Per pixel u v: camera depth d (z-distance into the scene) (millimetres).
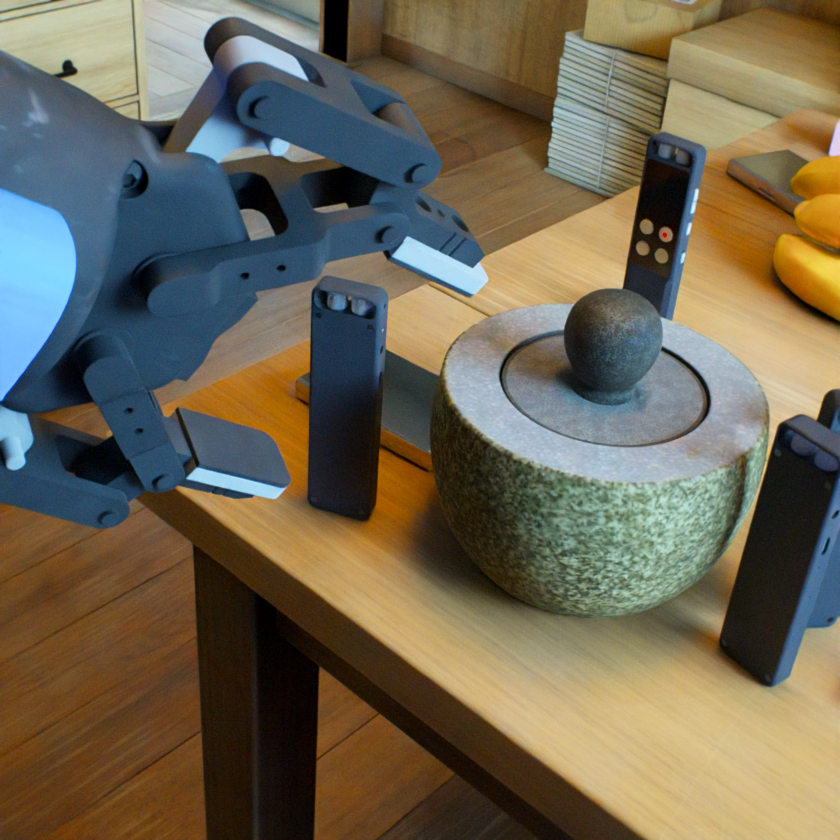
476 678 546
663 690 548
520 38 2950
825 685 557
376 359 572
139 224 285
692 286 847
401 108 311
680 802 500
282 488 384
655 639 573
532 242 884
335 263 2355
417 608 579
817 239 830
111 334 306
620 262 868
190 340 320
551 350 585
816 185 856
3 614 1566
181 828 1330
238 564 626
